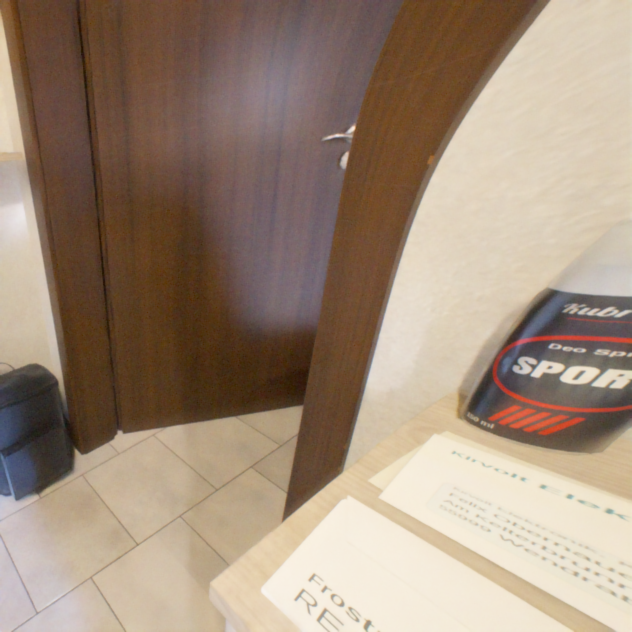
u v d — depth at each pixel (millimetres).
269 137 1187
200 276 1365
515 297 384
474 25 358
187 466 1475
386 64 390
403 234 412
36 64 985
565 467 352
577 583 285
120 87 1082
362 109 408
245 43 1072
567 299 323
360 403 519
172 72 1081
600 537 309
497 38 352
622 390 332
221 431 1617
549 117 355
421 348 444
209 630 1002
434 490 325
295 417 1644
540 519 313
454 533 298
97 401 1508
